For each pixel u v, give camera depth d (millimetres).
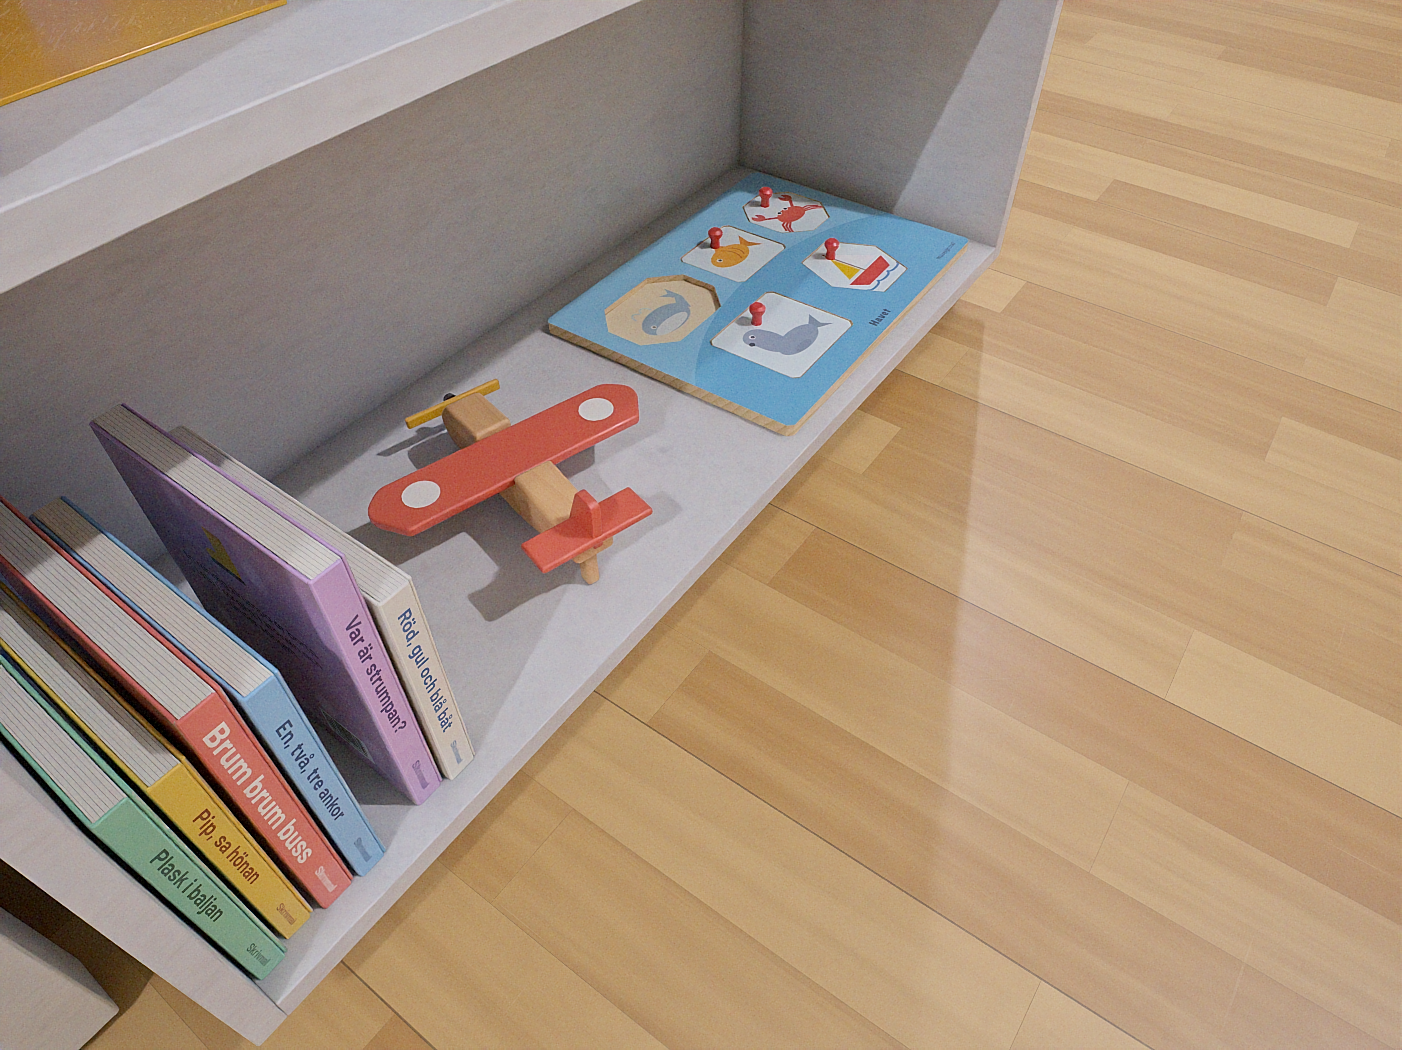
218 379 534
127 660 306
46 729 299
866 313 705
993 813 505
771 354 670
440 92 574
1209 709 548
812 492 678
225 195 488
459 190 623
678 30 737
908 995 441
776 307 712
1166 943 455
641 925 465
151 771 300
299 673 419
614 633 510
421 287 633
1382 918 461
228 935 353
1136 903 469
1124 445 712
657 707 554
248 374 549
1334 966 445
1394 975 441
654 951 456
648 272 747
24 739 297
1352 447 709
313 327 573
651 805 510
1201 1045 422
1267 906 467
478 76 593
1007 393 756
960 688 561
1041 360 787
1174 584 615
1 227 180
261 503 343
